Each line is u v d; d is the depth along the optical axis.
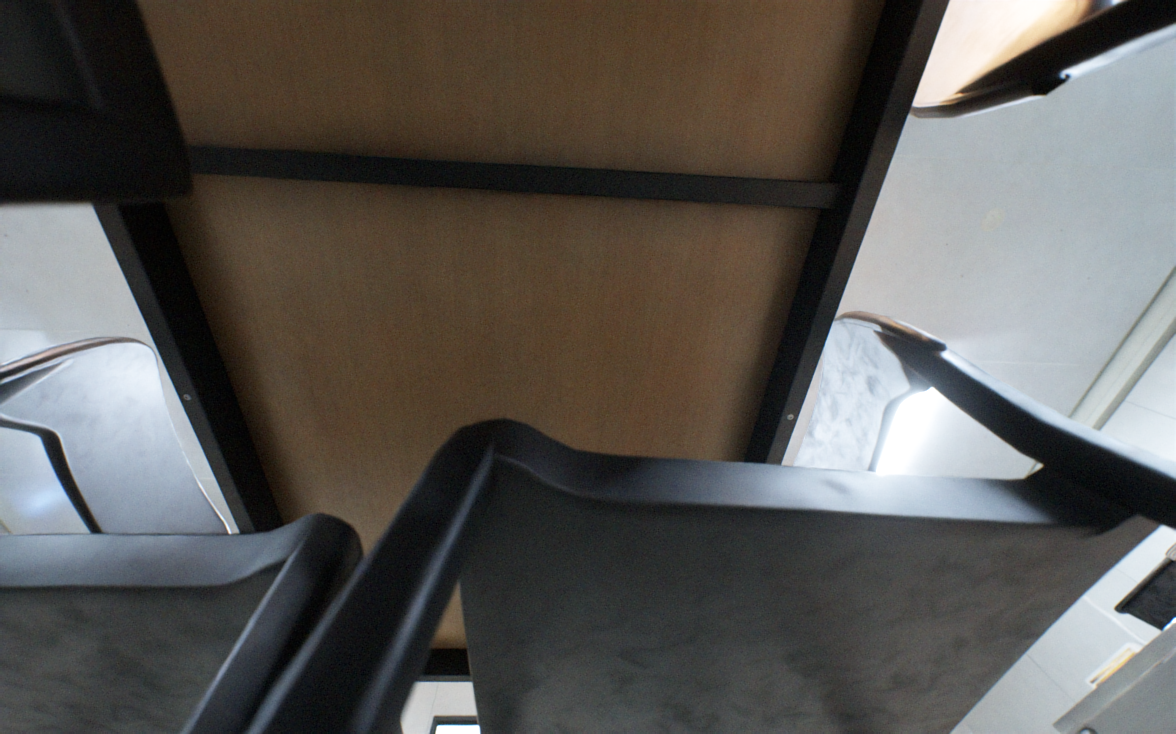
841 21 0.357
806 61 0.370
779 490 0.233
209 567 0.250
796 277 0.460
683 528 0.222
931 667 0.291
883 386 0.448
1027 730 3.229
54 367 0.414
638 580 0.241
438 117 0.383
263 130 0.385
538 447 0.226
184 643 0.259
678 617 0.258
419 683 3.816
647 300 0.469
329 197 0.412
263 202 0.413
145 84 0.145
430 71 0.367
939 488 0.252
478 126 0.387
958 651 0.283
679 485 0.229
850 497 0.234
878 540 0.229
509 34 0.356
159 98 0.151
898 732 0.336
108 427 0.515
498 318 0.475
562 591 0.244
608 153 0.400
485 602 0.247
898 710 0.319
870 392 0.479
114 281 2.368
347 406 0.525
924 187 2.230
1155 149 2.168
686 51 0.364
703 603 0.252
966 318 2.588
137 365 0.536
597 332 0.486
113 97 0.135
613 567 0.235
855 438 0.523
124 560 0.254
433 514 0.156
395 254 0.439
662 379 0.517
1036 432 0.269
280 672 0.176
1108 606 2.783
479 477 0.181
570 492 0.210
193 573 0.247
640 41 0.360
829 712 0.318
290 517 0.611
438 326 0.478
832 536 0.227
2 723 0.299
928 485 0.254
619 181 0.385
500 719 0.312
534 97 0.378
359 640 0.111
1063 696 3.011
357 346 0.487
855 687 0.302
